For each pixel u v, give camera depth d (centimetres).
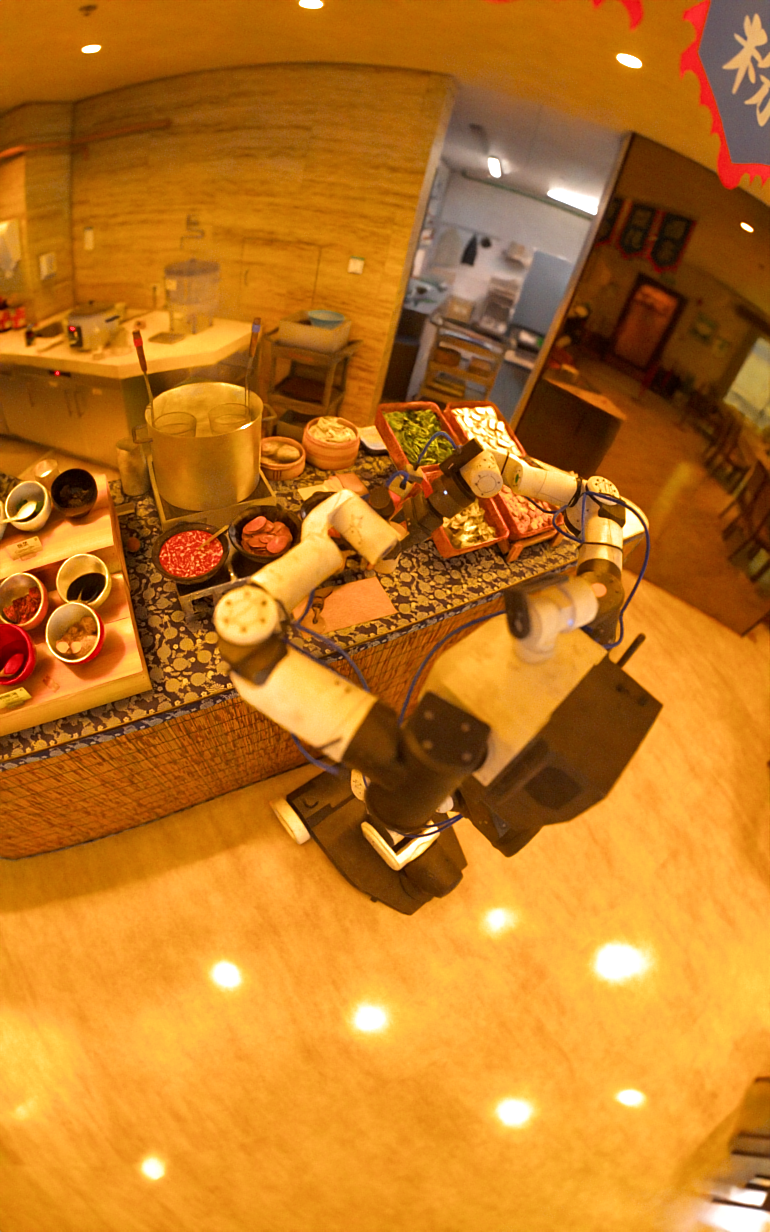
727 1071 71.5
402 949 127.0
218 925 121.2
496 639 58.8
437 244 575.7
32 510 90.1
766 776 197.6
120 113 138.2
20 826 94.2
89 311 184.6
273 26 72.2
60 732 80.9
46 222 183.9
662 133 94.5
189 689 96.0
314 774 168.1
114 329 194.2
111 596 96.4
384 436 141.8
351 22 69.4
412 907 125.6
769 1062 65.5
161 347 212.2
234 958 114.2
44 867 114.9
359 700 48.4
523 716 50.1
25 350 198.7
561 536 153.8
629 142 114.6
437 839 143.6
